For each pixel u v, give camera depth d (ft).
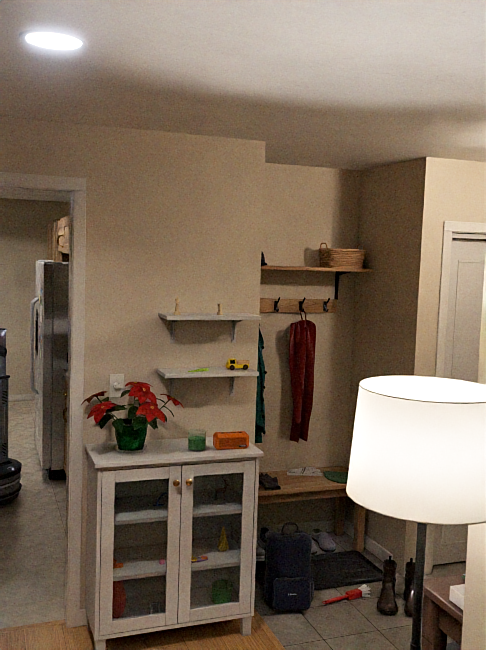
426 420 5.178
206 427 12.008
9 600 12.337
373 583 13.431
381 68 7.165
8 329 28.113
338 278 15.285
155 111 9.702
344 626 11.830
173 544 10.823
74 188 10.855
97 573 10.455
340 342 15.548
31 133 10.603
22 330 28.298
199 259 11.680
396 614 12.294
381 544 14.519
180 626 10.989
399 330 13.882
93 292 11.140
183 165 11.437
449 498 5.166
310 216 15.009
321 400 15.525
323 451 15.665
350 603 12.622
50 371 18.425
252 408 12.265
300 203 14.902
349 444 15.783
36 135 10.629
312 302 15.155
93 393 11.294
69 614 11.474
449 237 13.340
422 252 13.212
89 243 11.046
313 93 8.333
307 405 15.169
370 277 14.926
